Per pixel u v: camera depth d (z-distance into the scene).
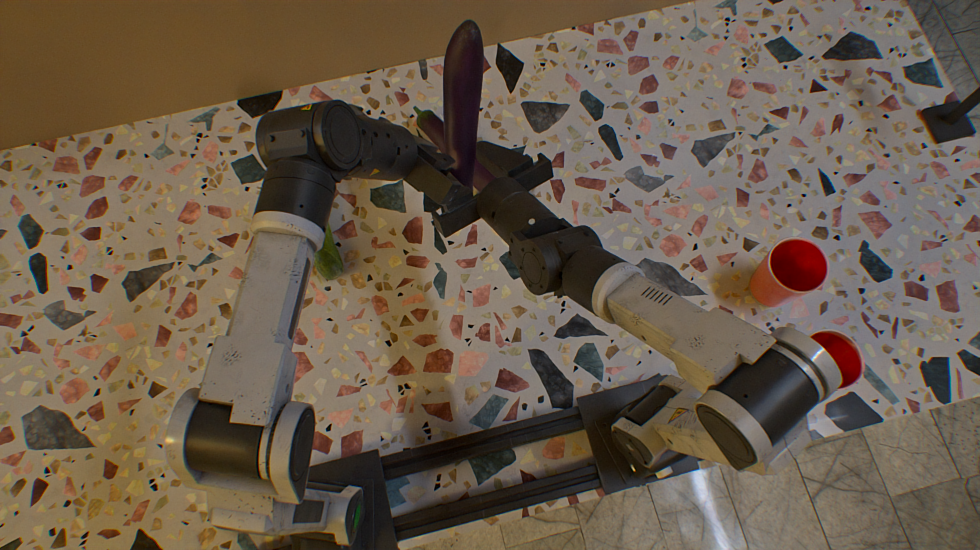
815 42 1.160
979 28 2.035
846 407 0.974
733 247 1.048
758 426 0.499
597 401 0.941
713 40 1.162
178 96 1.087
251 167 1.092
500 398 0.979
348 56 1.098
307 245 0.554
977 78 1.983
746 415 0.500
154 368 0.994
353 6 1.001
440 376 0.989
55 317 1.018
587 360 0.995
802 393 0.510
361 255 1.046
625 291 0.623
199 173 1.089
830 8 1.181
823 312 1.016
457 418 0.970
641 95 1.130
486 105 1.125
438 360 0.996
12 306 1.023
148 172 1.090
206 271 1.039
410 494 0.939
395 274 1.036
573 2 1.112
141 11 0.915
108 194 1.078
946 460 1.658
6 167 1.093
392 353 0.999
